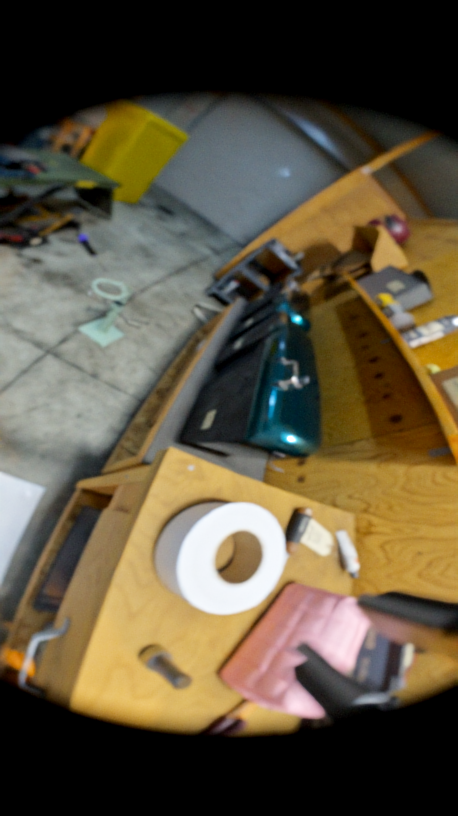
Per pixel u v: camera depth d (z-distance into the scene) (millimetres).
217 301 2364
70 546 586
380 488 545
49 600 454
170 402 777
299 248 2128
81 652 124
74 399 1034
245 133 2125
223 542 279
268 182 2989
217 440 524
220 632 205
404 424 610
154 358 1476
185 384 827
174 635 175
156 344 1537
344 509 577
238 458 840
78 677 98
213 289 2127
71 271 1276
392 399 692
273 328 738
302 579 332
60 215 1327
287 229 1955
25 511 697
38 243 1130
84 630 147
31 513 709
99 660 120
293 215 1803
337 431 781
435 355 653
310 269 2331
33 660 298
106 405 1137
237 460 832
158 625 174
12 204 1052
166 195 3262
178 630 181
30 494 738
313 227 1881
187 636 182
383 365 807
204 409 700
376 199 1458
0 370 834
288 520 376
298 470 792
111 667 120
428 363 659
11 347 896
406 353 513
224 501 311
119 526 258
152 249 2029
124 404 1208
